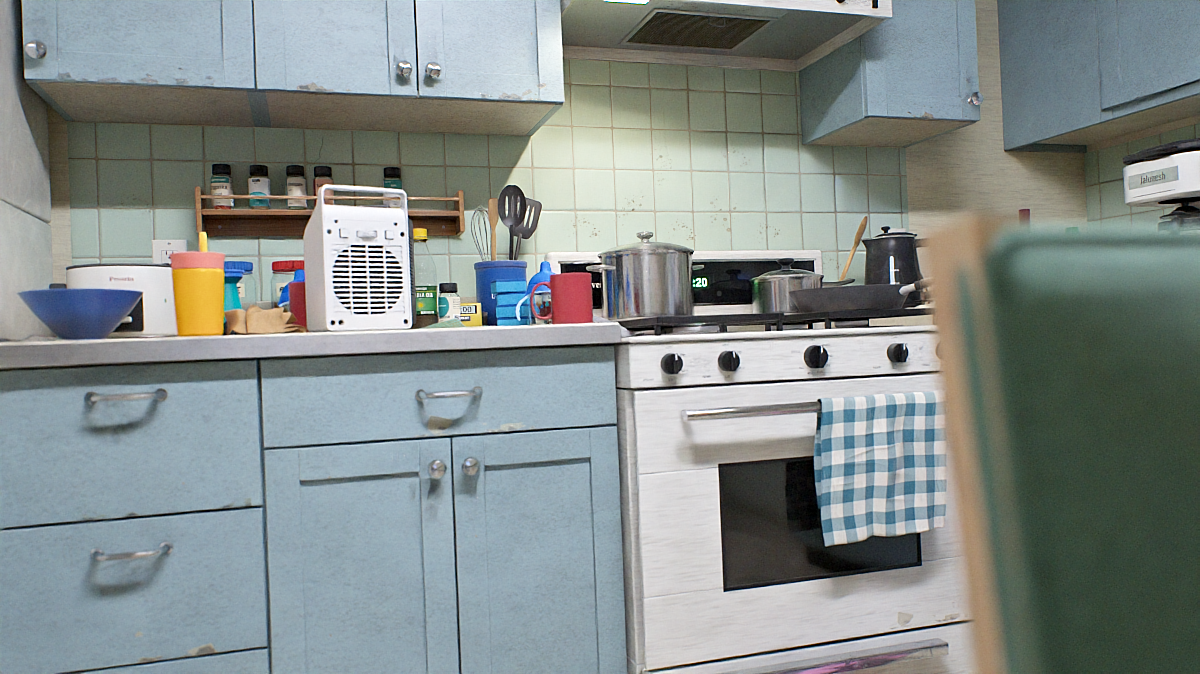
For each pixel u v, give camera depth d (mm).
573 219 2358
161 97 1858
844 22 2263
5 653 1433
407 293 1678
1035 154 2818
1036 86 2645
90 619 1470
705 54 2469
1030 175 2810
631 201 2407
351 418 1599
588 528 1735
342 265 1681
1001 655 410
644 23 2203
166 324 1846
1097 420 414
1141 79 2292
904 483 1781
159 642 1499
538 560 1704
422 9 1935
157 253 2053
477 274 2143
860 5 2123
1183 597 409
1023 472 402
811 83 2505
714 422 1726
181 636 1510
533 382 1700
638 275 2050
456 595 1708
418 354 1637
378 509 1618
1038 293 415
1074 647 394
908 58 2313
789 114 2556
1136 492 412
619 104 2403
